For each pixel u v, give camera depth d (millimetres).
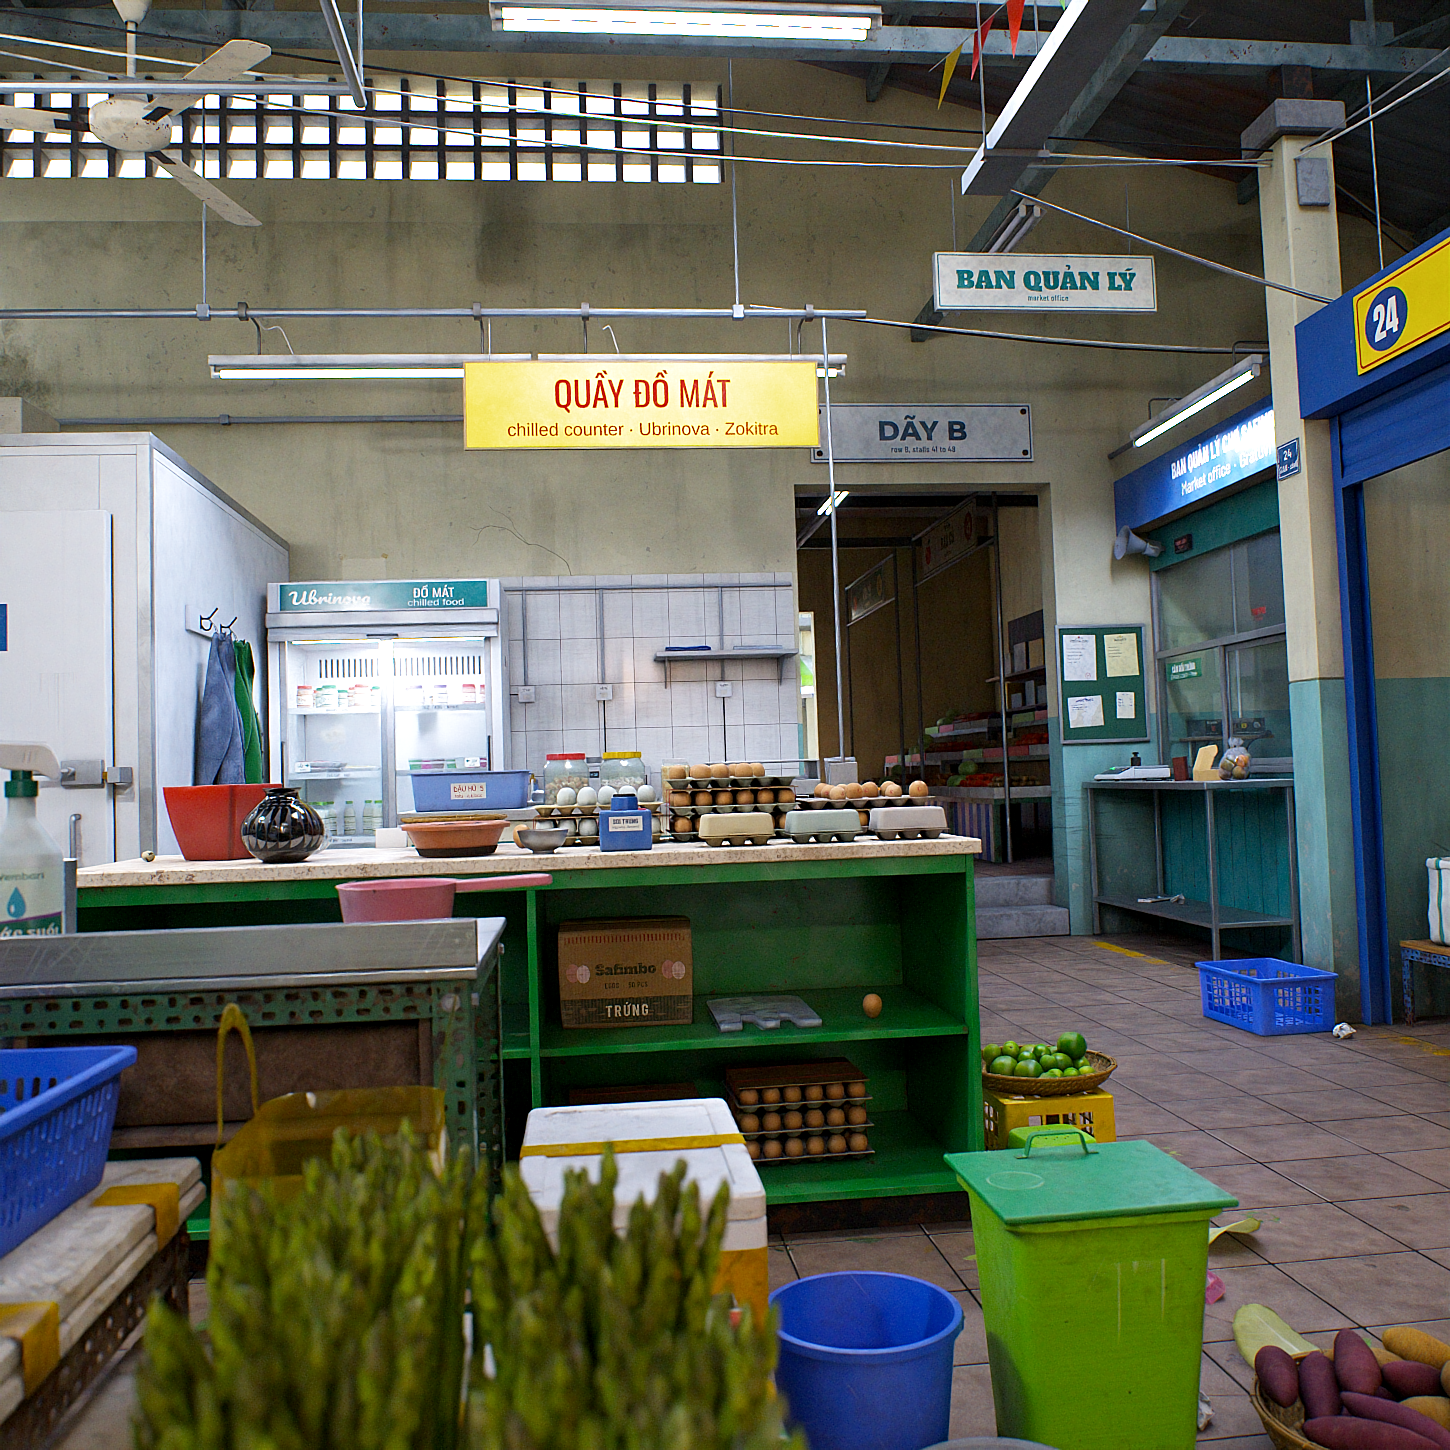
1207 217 7720
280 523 7058
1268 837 6305
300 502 7075
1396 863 4773
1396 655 4816
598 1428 429
